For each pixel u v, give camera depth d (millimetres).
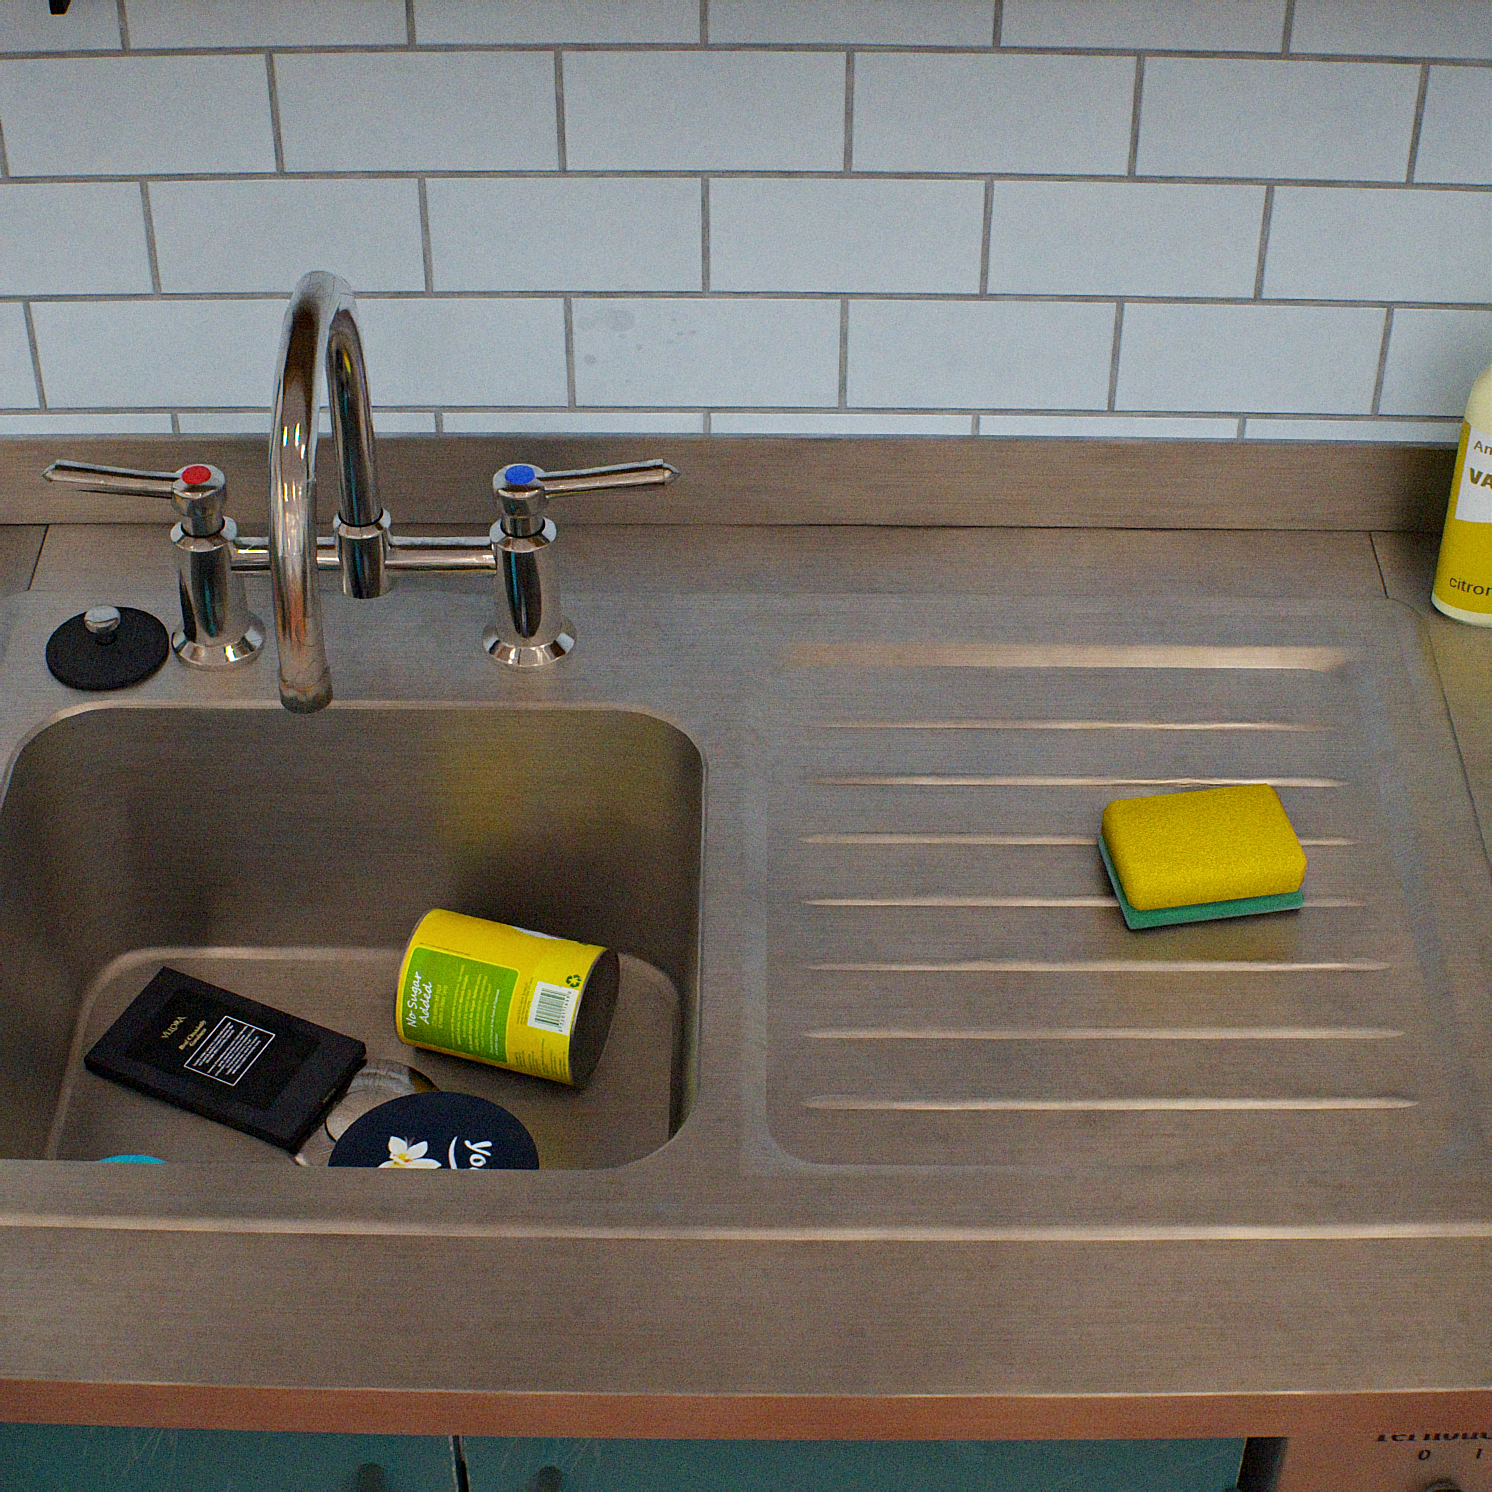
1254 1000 1395
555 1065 1542
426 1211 1286
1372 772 1521
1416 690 1561
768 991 1401
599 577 1641
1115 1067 1363
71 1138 1548
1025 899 1445
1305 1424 1228
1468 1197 1291
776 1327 1243
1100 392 1622
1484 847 1468
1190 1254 1272
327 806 1595
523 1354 1231
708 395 1627
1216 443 1637
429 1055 1596
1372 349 1600
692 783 1548
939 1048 1372
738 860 1461
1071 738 1542
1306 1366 1224
